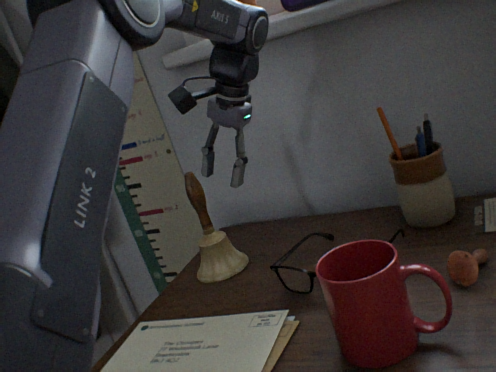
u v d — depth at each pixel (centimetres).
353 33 81.0
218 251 81.9
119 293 120.9
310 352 59.1
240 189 99.6
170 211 107.8
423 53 78.4
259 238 91.5
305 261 78.8
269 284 75.9
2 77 96.4
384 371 52.9
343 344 54.9
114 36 39.8
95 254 33.4
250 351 61.9
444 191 74.6
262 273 79.5
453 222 75.7
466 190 83.9
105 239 117.9
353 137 87.4
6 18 104.4
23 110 35.6
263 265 81.8
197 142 99.1
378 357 53.0
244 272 81.6
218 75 70.5
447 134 81.6
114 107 38.2
